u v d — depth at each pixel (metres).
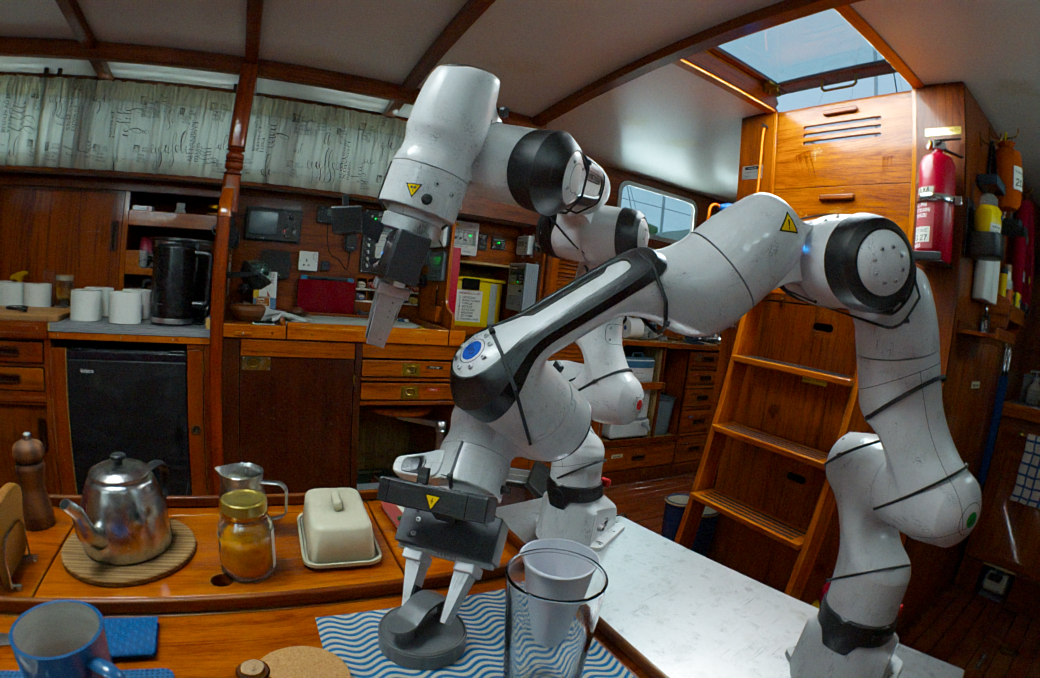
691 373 3.271
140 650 0.380
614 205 2.805
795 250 0.510
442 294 2.234
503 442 0.585
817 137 1.616
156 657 0.389
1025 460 1.612
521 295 2.634
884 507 0.561
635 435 3.125
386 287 0.515
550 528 1.065
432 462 0.579
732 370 1.731
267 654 0.429
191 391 1.571
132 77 1.560
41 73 1.367
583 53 1.545
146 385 1.485
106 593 0.454
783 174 1.753
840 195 1.534
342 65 1.673
